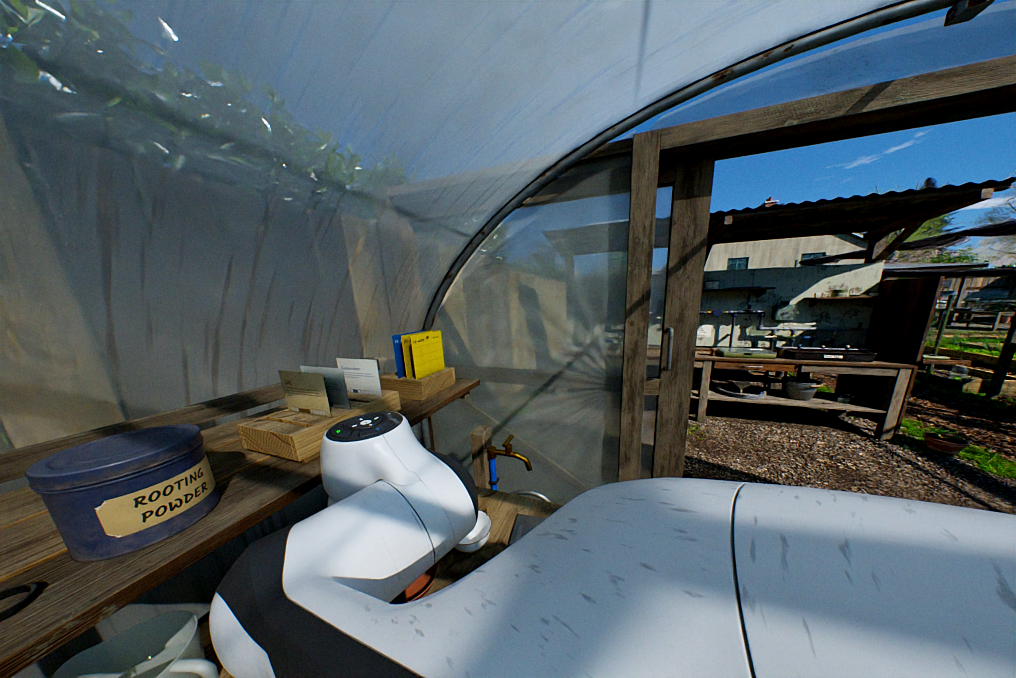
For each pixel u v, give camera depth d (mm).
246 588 158
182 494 247
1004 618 51
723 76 702
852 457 1883
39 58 897
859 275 2235
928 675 50
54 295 365
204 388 576
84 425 561
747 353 2271
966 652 50
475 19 408
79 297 383
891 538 69
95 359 430
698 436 2224
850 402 2228
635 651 73
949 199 1747
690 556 82
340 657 103
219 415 466
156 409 649
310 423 367
